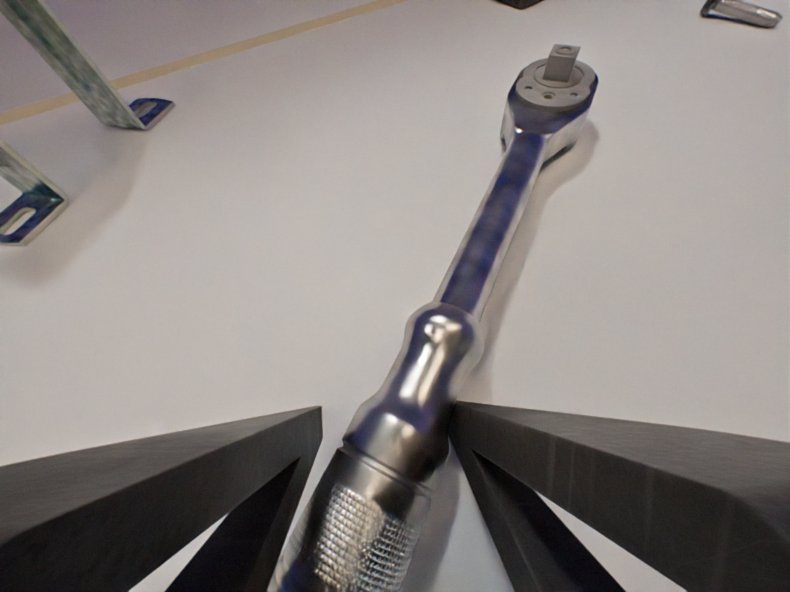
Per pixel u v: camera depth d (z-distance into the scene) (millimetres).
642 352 105
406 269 130
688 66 189
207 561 54
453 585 79
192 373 114
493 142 167
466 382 105
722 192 137
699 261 121
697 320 109
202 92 220
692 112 167
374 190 155
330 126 187
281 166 171
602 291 118
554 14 239
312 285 129
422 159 165
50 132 209
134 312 130
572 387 101
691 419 94
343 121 188
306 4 290
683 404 96
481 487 71
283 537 65
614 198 140
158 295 133
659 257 123
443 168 160
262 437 56
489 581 79
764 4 221
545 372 104
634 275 120
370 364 110
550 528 59
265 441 57
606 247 127
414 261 132
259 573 55
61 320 130
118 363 118
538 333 111
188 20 293
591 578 51
